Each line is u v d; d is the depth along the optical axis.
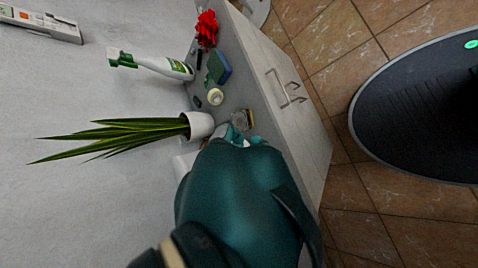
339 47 0.715
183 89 0.620
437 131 0.409
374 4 0.602
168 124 0.380
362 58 0.659
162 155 0.452
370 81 0.496
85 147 0.241
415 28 0.535
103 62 0.433
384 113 0.484
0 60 0.294
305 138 0.424
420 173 0.447
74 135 0.261
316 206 0.291
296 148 0.337
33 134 0.288
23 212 0.249
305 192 0.272
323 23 0.748
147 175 0.402
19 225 0.242
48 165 0.287
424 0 0.511
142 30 0.584
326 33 0.746
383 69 0.468
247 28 0.432
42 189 0.271
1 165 0.251
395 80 0.452
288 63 0.728
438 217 0.573
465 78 0.363
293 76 0.686
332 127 0.801
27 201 0.255
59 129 0.316
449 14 0.479
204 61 0.454
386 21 0.586
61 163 0.300
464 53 0.358
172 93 0.571
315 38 0.788
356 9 0.647
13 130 0.273
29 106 0.298
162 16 0.705
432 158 0.424
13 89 0.292
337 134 0.790
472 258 0.529
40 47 0.345
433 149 0.419
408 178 0.616
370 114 0.511
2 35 0.309
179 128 0.395
